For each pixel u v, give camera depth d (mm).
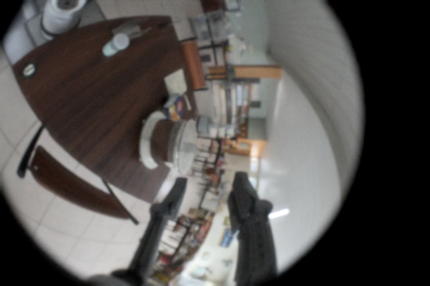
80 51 221
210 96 4273
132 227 1203
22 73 92
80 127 251
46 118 166
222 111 6820
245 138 5593
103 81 303
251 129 5895
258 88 5265
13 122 255
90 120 277
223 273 1477
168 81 597
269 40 3491
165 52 557
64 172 222
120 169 368
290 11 1133
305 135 1516
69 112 222
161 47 525
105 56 294
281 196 1869
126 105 389
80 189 230
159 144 400
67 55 192
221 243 2891
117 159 360
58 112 194
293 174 1677
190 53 792
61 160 611
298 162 1604
